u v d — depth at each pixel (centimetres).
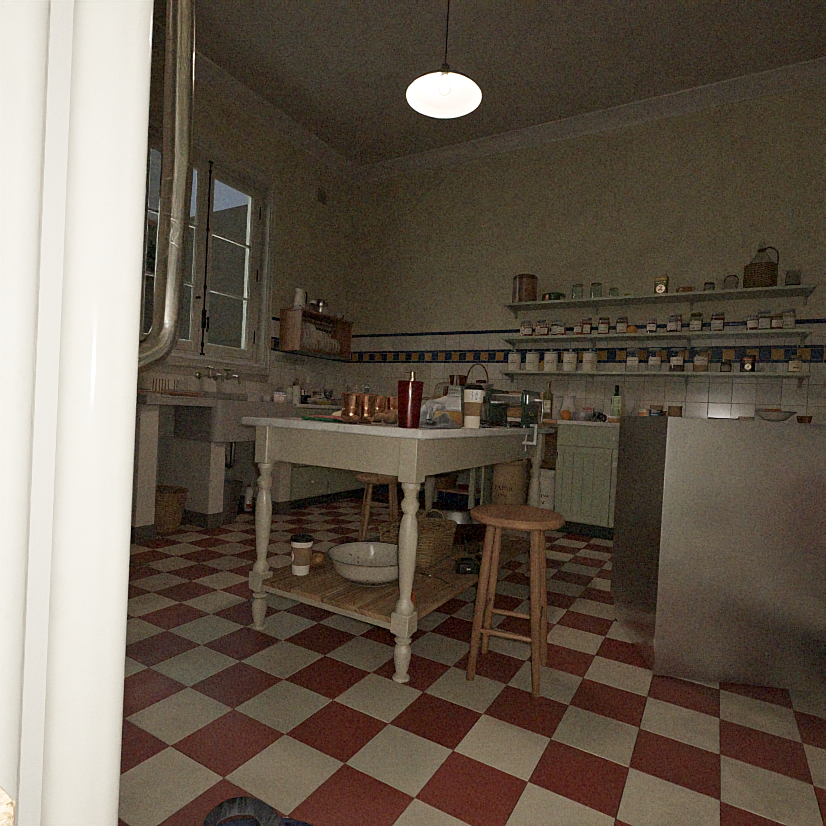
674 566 178.5
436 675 173.4
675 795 123.3
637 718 154.5
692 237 400.5
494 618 224.3
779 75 368.8
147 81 34.5
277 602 229.5
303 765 126.9
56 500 32.3
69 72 31.1
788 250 369.8
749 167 382.3
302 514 414.8
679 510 178.1
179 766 124.3
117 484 33.8
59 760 32.4
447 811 114.7
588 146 440.8
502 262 478.7
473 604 239.4
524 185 468.9
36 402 30.6
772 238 374.7
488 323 484.9
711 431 176.6
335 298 546.1
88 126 31.7
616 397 404.0
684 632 178.3
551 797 120.6
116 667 34.6
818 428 172.5
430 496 316.8
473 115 442.3
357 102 432.2
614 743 142.0
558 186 453.3
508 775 127.2
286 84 412.8
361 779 123.2
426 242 519.6
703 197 397.1
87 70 31.7
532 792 121.9
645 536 194.4
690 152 401.9
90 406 32.3
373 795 118.3
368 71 391.5
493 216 483.7
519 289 444.6
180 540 320.9
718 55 355.2
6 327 28.1
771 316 357.9
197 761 126.5
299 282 498.8
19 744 30.9
